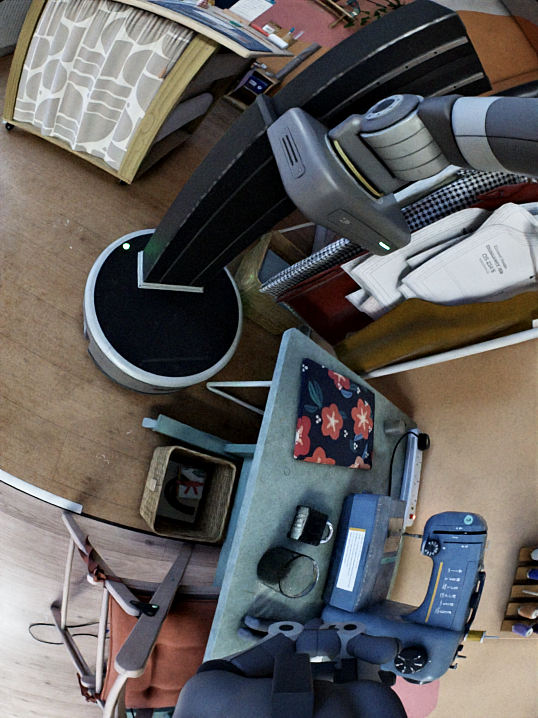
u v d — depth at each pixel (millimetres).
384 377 1040
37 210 781
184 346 890
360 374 769
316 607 418
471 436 677
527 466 498
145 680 296
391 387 995
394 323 725
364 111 313
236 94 1822
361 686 63
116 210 1042
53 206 833
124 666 171
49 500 688
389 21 142
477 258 471
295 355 510
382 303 756
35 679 297
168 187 1250
